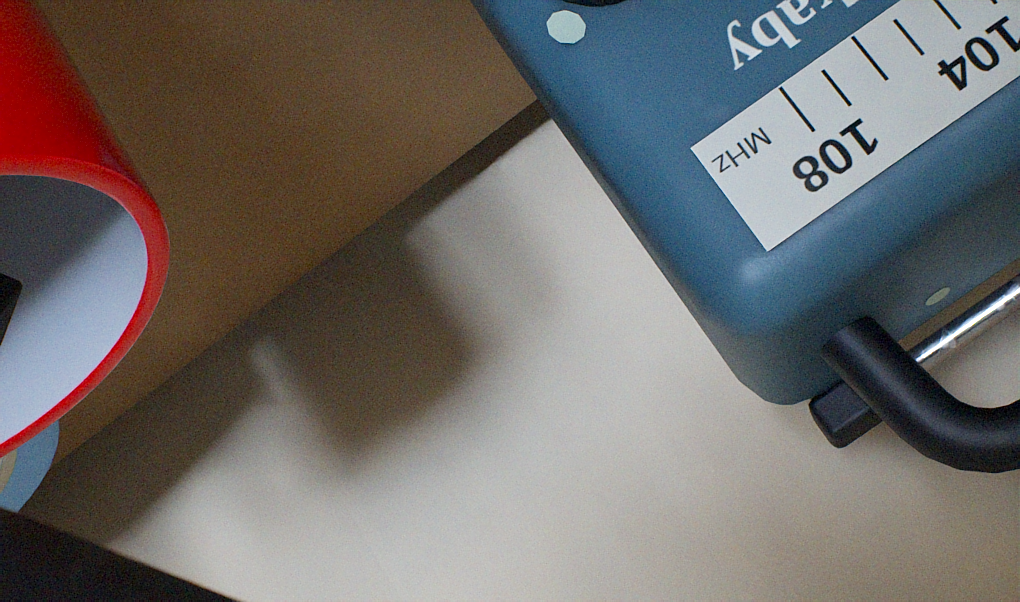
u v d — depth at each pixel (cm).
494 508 49.9
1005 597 45.4
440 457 50.7
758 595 47.2
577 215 51.2
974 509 46.1
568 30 35.0
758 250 32.9
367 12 42.2
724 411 48.6
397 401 51.5
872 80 33.2
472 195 52.3
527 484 49.8
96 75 38.8
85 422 50.4
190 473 53.0
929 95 32.8
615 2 34.8
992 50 32.8
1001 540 45.7
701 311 34.0
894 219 32.8
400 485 50.9
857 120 33.0
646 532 48.5
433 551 50.2
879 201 32.7
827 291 33.3
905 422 34.5
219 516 52.4
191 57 40.0
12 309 12.7
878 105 33.0
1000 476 46.1
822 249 32.8
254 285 49.4
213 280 48.0
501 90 48.2
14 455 41.9
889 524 46.6
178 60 39.9
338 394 52.1
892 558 46.4
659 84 34.2
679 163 33.7
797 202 32.9
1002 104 32.6
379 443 51.4
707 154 33.6
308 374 52.6
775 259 32.8
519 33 35.7
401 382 51.6
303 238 48.8
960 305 47.4
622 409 49.5
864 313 35.1
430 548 50.2
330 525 51.3
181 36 39.3
